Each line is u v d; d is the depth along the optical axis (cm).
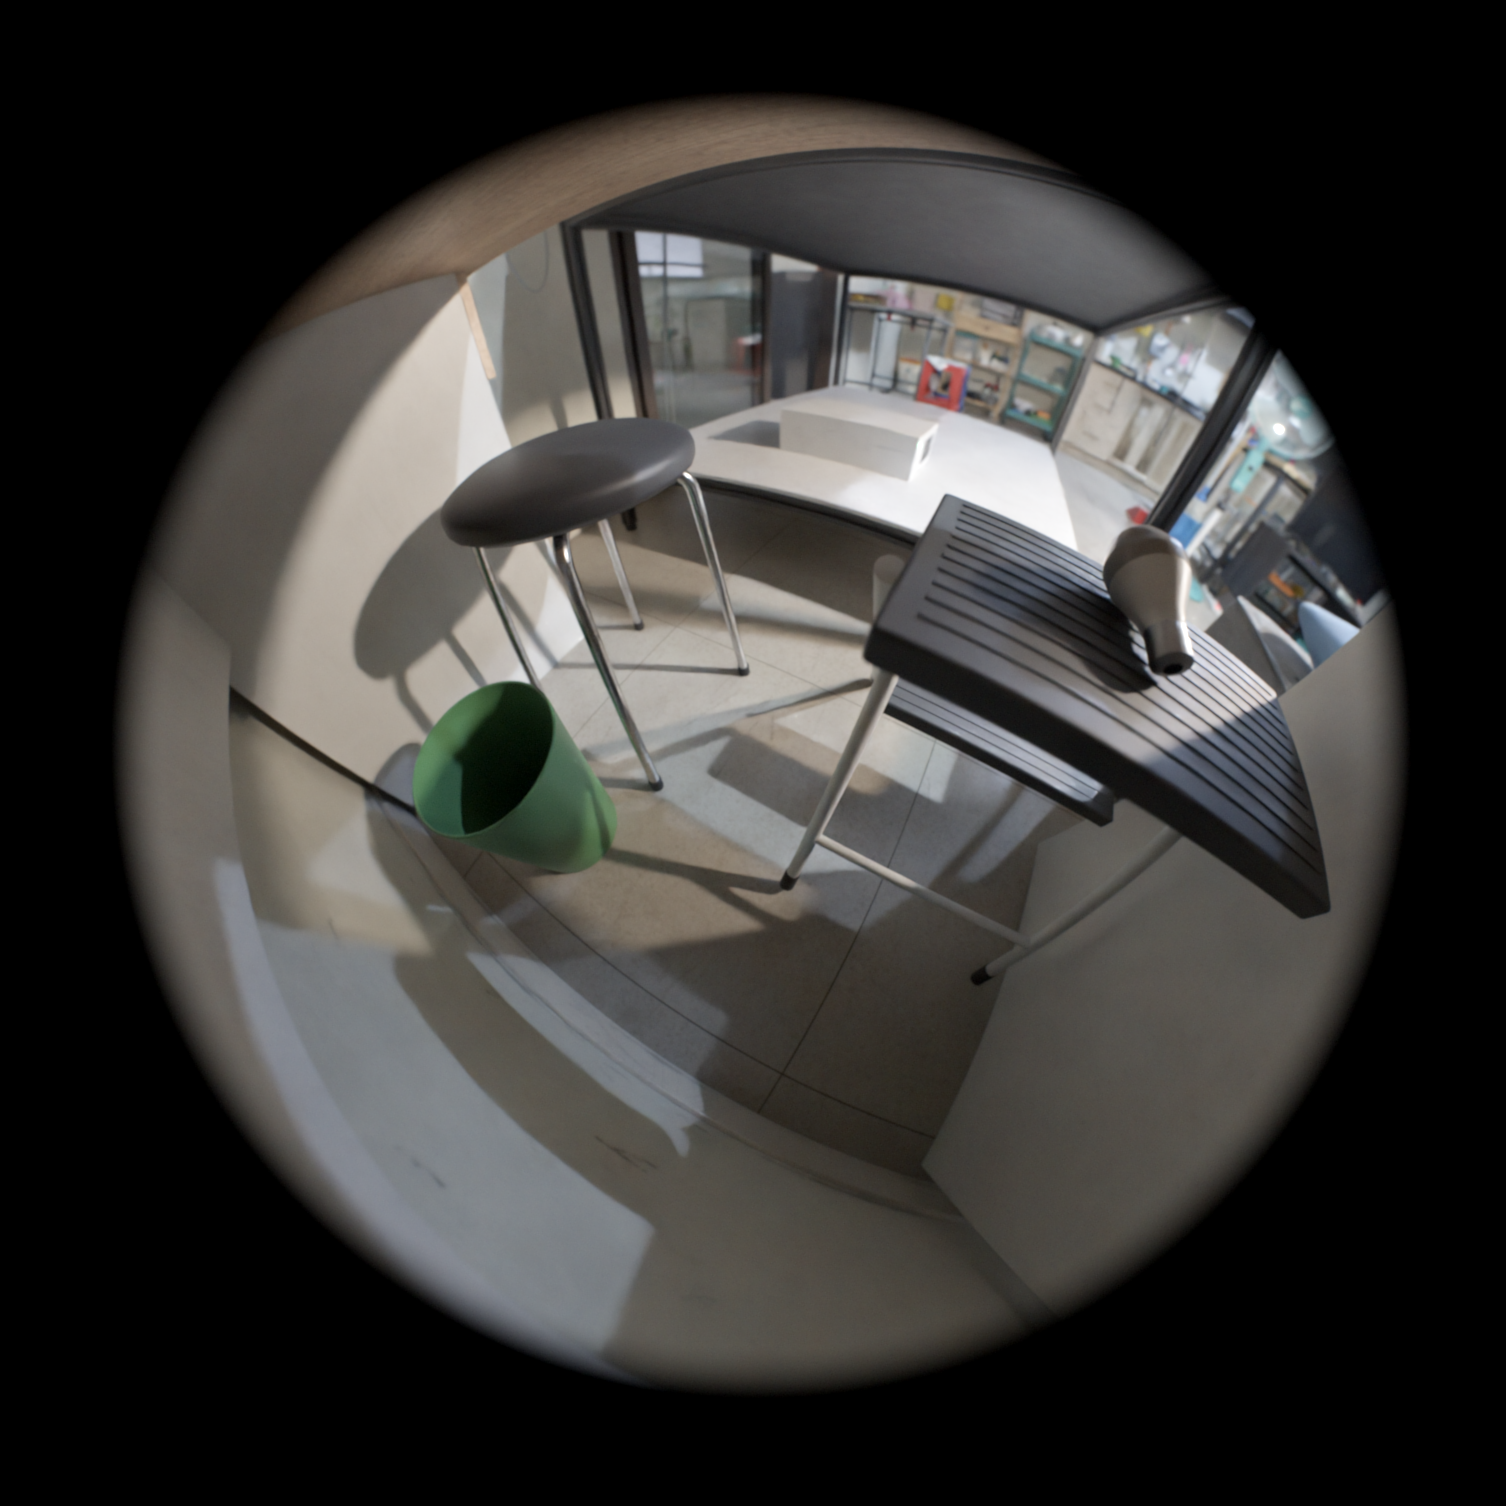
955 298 178.3
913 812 58.8
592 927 49.3
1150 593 13.4
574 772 40.4
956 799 59.9
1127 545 14.1
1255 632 25.0
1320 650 16.3
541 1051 26.7
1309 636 18.0
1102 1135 15.3
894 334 216.5
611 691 42.6
